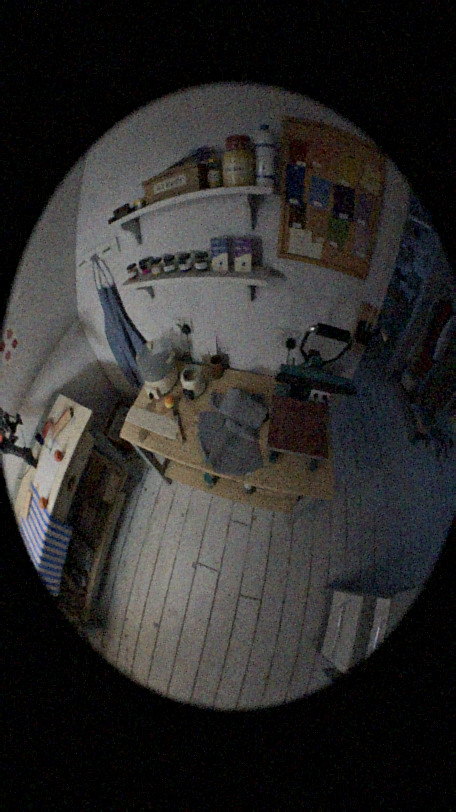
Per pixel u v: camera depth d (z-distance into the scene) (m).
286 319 0.866
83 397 1.428
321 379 0.533
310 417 0.794
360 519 1.232
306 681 0.543
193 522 1.362
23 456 0.550
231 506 1.430
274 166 0.400
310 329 0.454
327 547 1.167
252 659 0.739
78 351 1.297
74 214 0.561
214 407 0.992
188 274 0.704
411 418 1.705
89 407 1.522
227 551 1.234
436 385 1.134
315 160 0.371
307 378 0.545
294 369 0.550
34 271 0.457
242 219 0.611
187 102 0.276
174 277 0.703
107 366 1.610
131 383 1.584
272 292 0.796
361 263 0.556
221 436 0.894
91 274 0.900
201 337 1.088
